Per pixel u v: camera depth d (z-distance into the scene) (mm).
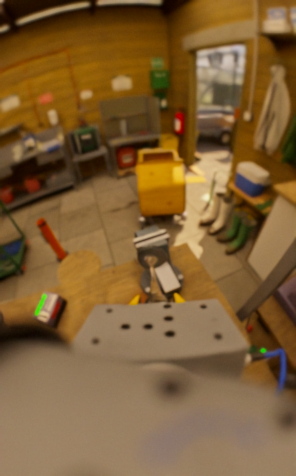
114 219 2288
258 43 869
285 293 481
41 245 2074
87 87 2144
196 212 2276
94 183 3025
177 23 1457
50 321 490
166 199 1784
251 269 1645
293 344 408
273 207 1155
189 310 153
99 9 1182
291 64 756
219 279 1608
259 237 1401
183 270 653
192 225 2116
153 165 1751
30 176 2808
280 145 1332
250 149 1711
